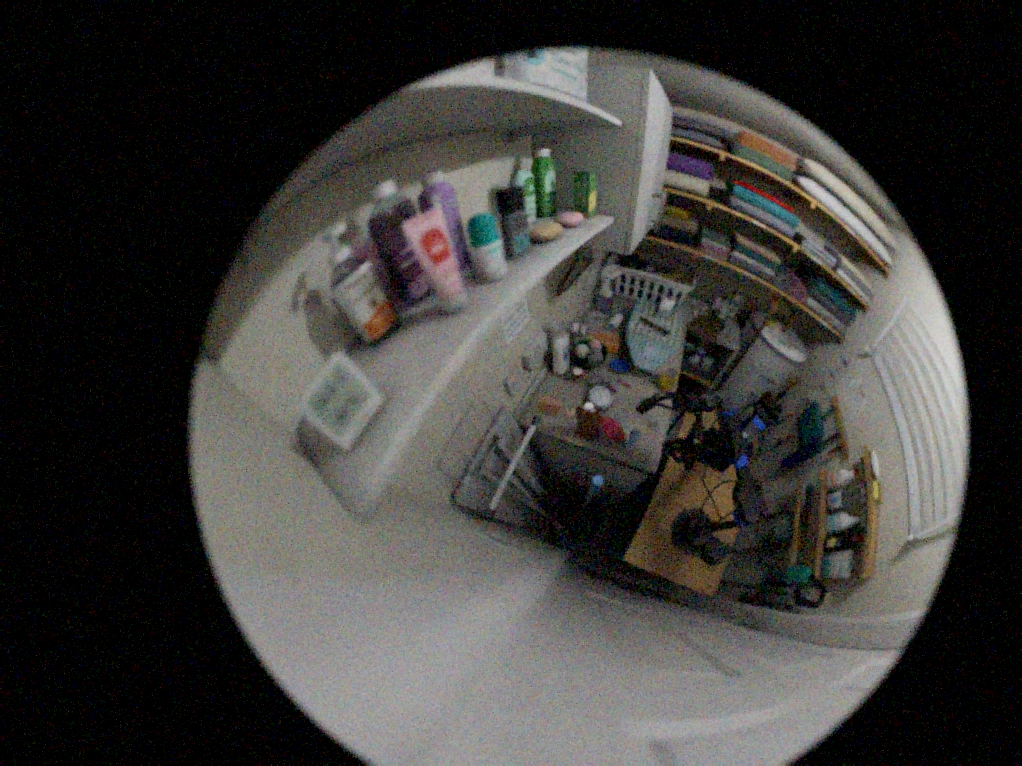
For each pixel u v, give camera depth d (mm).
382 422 188
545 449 1188
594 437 987
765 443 1546
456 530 415
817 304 720
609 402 1007
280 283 76
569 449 1054
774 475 1307
